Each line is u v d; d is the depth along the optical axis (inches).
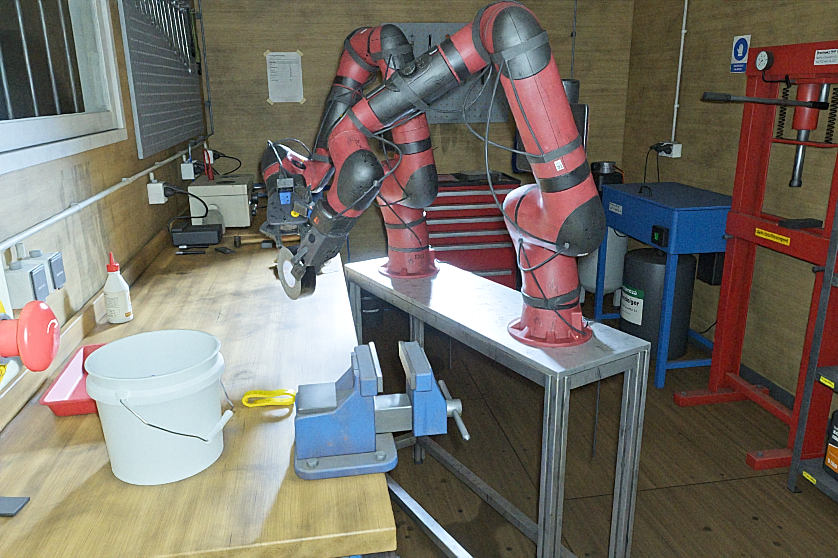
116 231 80.22
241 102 157.17
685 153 147.75
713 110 136.64
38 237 57.43
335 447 41.21
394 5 156.85
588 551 83.29
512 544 84.74
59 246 62.03
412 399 42.00
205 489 39.38
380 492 38.87
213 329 65.71
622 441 63.60
